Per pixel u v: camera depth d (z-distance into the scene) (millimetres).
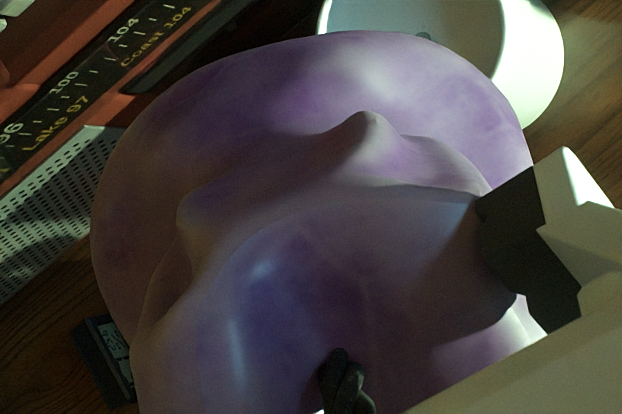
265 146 224
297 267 174
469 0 468
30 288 661
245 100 242
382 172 183
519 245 156
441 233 168
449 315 170
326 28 474
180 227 188
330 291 174
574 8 552
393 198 170
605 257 139
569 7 553
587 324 120
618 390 110
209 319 167
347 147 192
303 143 214
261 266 172
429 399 129
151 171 247
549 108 557
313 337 176
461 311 170
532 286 159
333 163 186
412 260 168
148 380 171
